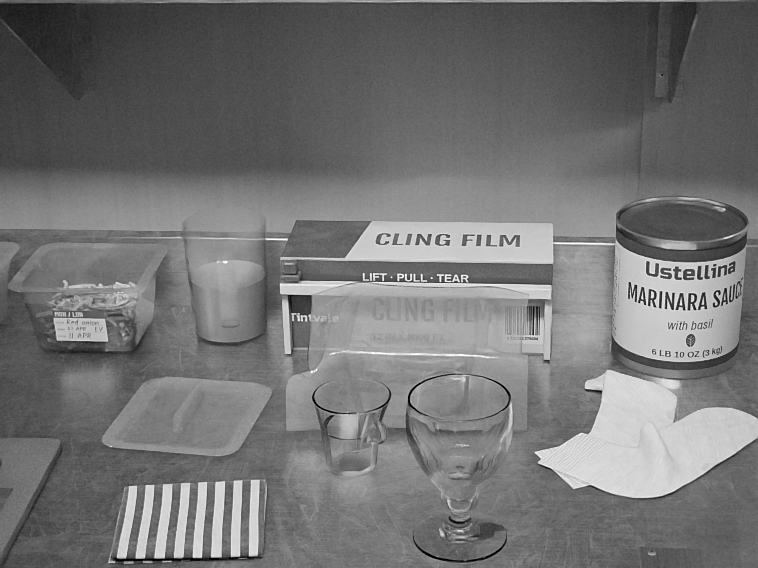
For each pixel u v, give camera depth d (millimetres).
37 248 2011
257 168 1975
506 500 1541
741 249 1752
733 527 1484
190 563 1449
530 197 1952
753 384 1766
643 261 1746
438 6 1864
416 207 1974
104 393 1788
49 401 1772
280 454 1641
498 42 1874
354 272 1830
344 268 1829
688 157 1909
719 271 1736
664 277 1738
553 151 1924
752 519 1496
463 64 1890
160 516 1521
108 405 1759
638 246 1745
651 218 1800
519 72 1887
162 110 1956
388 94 1916
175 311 2005
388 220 1985
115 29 1919
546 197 1950
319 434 1681
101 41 1927
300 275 1818
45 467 1603
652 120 1892
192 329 1950
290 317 1860
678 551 1438
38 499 1567
